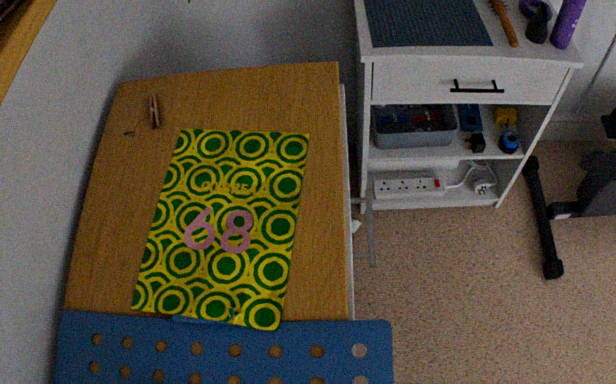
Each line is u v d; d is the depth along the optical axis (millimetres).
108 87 758
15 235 485
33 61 518
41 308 527
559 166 1568
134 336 522
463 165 1526
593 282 1329
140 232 600
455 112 1292
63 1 576
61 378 493
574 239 1416
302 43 1256
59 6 567
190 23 1170
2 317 437
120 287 560
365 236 1497
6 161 471
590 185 1244
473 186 1465
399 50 871
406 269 1428
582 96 1402
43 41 538
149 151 668
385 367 485
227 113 691
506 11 886
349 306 558
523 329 1286
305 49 1278
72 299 554
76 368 501
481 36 879
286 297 541
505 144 1199
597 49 1185
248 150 651
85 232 606
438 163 1480
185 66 1197
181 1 1095
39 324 516
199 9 1126
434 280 1401
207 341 515
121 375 500
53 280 567
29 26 226
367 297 1393
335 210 594
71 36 614
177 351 510
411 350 1296
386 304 1377
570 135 1590
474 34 881
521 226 1463
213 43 1245
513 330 1289
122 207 622
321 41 1249
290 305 536
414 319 1344
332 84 704
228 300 536
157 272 567
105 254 586
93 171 660
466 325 1317
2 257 454
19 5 229
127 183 642
